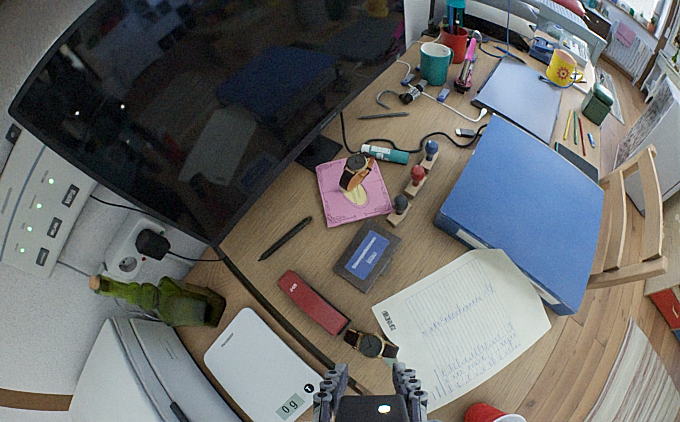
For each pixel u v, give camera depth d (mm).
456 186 370
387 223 433
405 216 430
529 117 420
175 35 143
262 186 348
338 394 158
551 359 697
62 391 270
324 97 339
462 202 357
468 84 493
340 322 343
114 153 159
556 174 325
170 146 204
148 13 112
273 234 478
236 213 335
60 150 112
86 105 116
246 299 457
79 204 228
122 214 332
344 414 81
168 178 221
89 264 304
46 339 231
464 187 366
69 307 281
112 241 331
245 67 218
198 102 202
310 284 421
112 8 86
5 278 140
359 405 88
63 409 265
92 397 239
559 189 314
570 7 804
